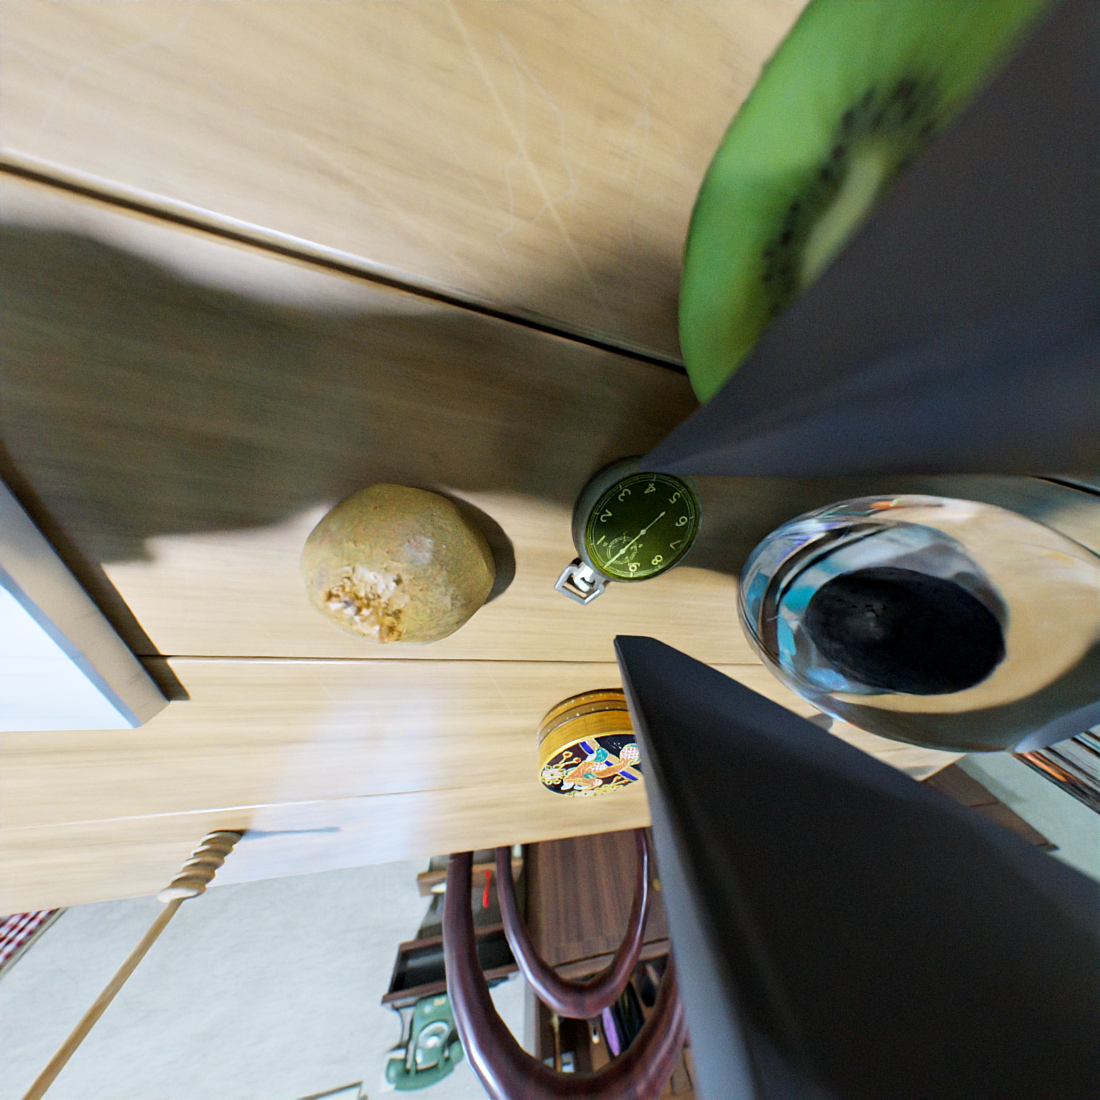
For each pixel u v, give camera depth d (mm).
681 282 53
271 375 68
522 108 54
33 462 70
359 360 69
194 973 906
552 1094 235
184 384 67
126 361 63
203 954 937
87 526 78
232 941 968
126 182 52
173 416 69
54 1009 819
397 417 76
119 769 130
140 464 73
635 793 243
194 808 155
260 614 101
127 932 945
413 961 1001
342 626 72
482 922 1107
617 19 51
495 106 53
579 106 55
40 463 70
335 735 141
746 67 56
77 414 66
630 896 942
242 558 89
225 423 72
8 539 71
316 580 65
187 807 154
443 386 75
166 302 60
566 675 145
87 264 56
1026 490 127
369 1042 864
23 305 57
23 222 52
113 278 57
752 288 51
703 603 133
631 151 59
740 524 113
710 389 62
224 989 893
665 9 51
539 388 78
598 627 130
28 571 75
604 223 64
